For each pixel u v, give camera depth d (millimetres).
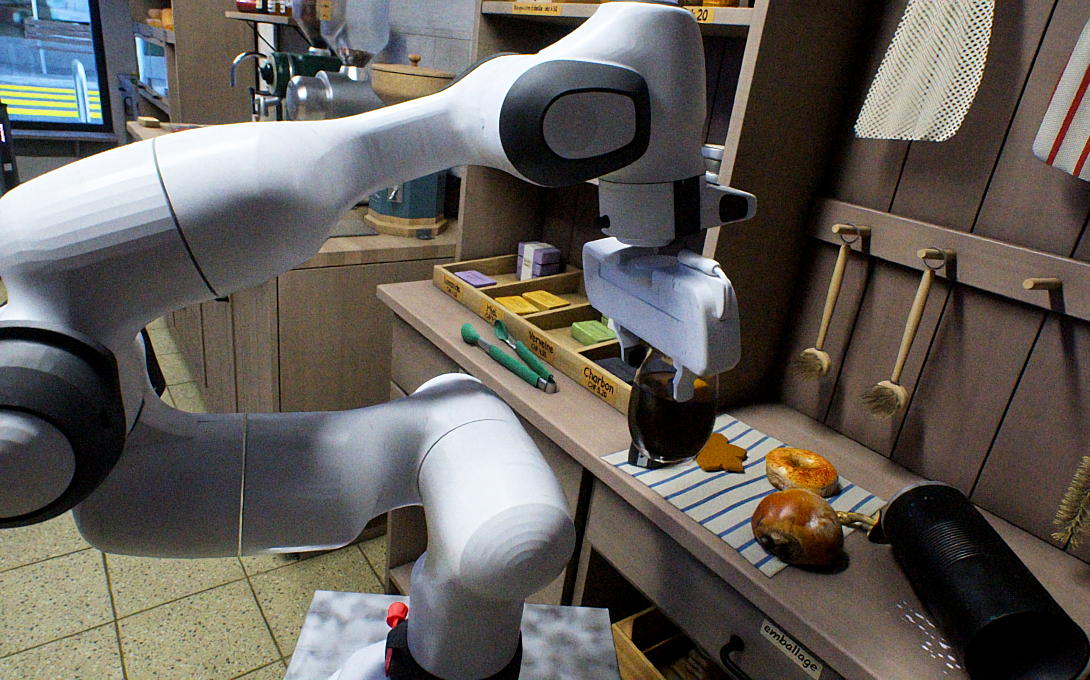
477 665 624
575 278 1525
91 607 1667
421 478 579
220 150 416
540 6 1206
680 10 490
